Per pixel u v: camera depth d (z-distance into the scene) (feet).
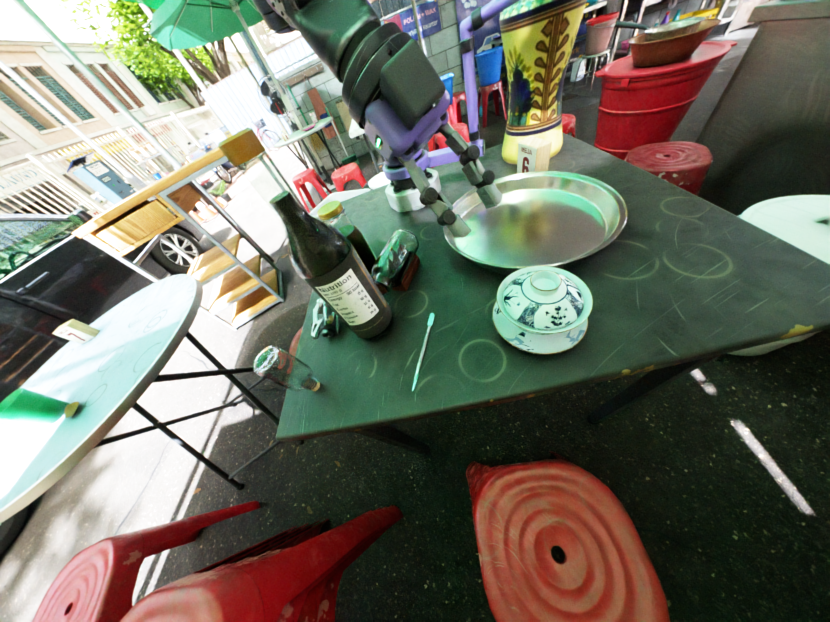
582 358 0.837
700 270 0.895
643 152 3.030
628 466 2.258
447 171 2.189
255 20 7.554
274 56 21.429
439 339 1.074
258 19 7.581
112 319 2.588
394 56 0.440
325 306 1.317
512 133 1.754
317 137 11.482
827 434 1.925
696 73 2.800
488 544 1.246
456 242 1.456
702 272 0.887
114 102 4.133
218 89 22.532
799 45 2.109
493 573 1.170
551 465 1.380
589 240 1.150
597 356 0.825
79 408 1.644
